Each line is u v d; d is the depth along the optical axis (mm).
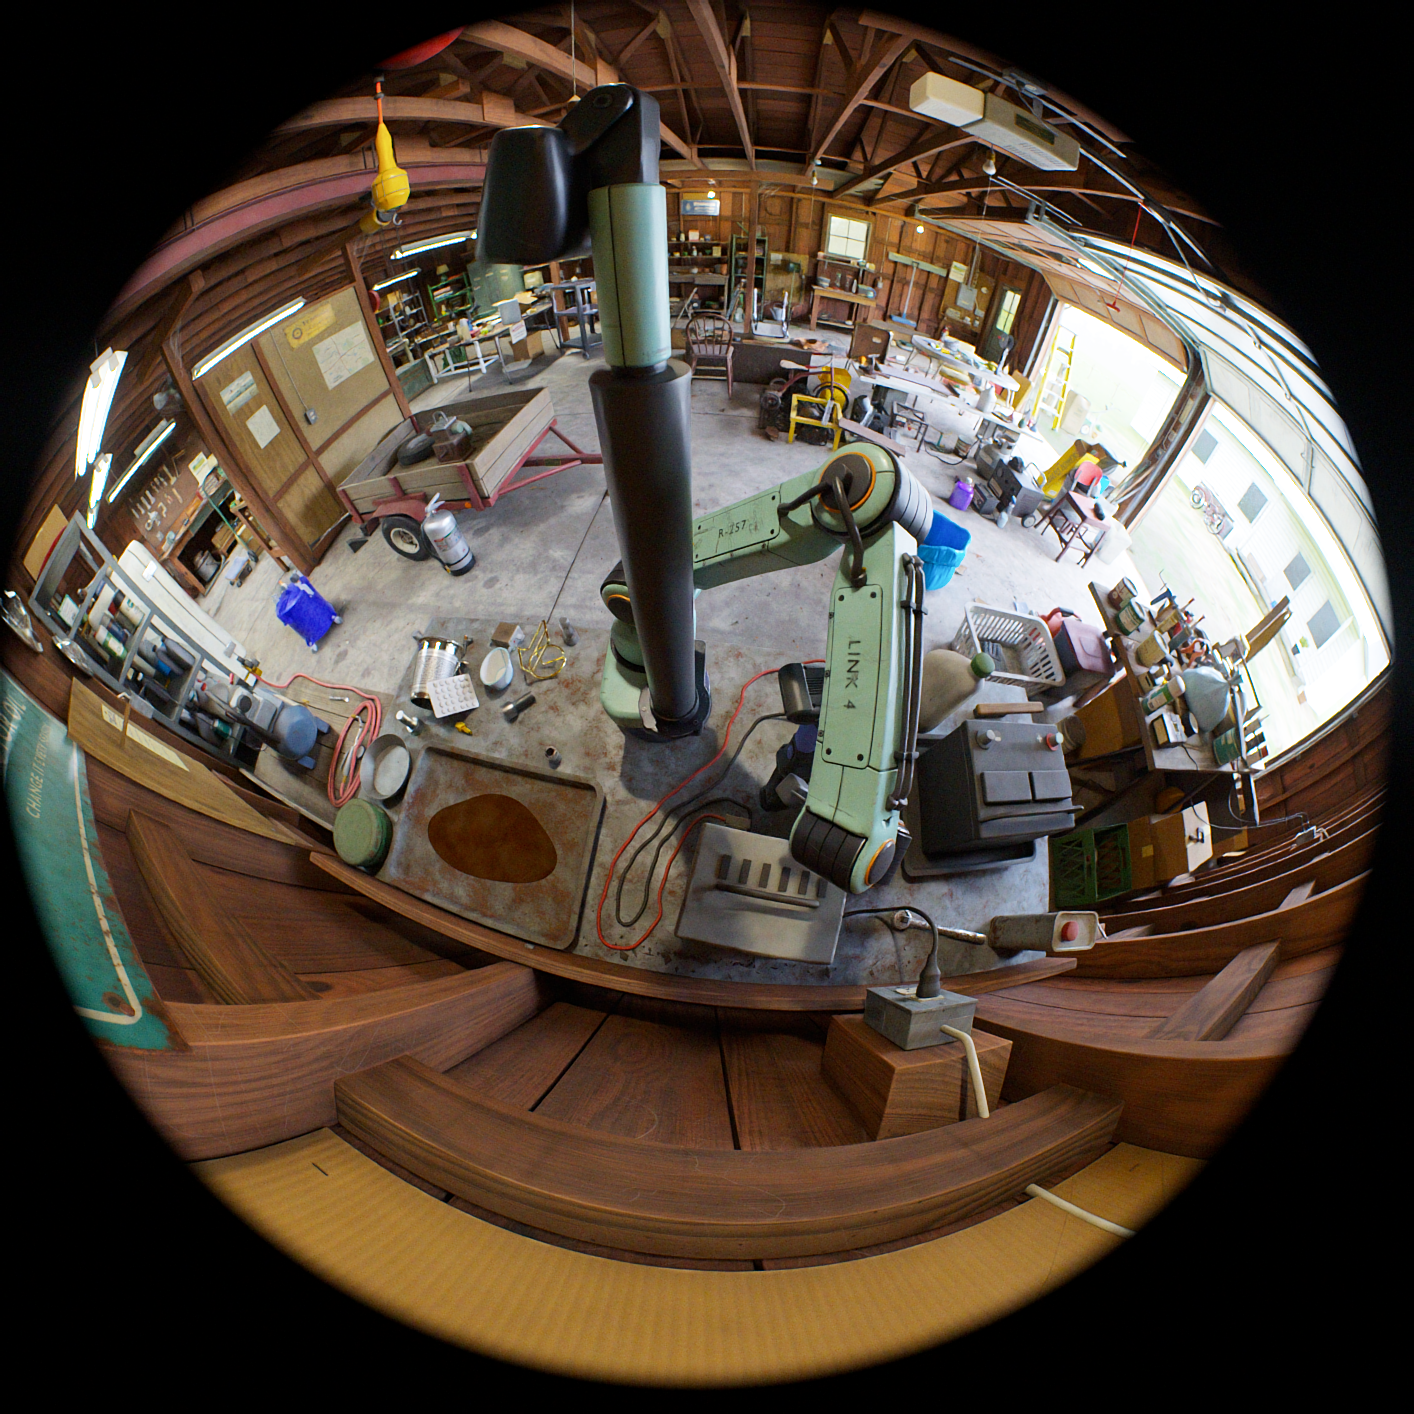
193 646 787
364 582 2140
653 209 82
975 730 497
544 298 4966
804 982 496
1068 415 3779
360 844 525
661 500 215
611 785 646
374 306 1694
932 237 2948
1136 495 2107
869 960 505
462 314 5031
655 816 623
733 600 1970
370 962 380
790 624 1903
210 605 2282
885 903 547
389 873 530
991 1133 112
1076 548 2124
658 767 661
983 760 475
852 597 222
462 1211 57
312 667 1826
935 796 566
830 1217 75
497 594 2018
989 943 490
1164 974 265
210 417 812
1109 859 1190
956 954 493
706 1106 271
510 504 2406
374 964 381
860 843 203
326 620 1867
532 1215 72
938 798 556
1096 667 1356
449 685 674
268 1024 77
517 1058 298
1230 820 789
